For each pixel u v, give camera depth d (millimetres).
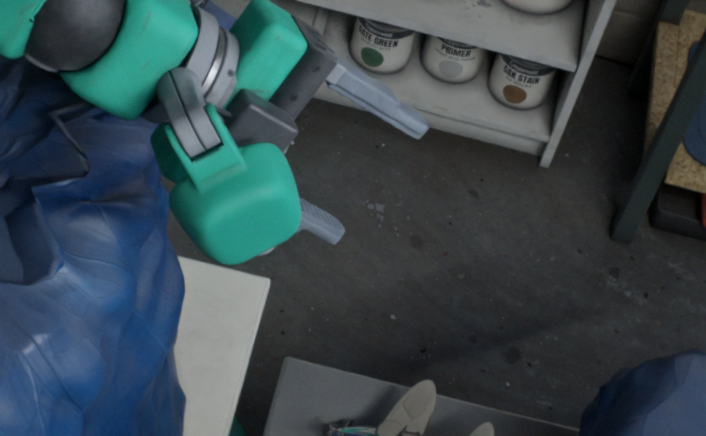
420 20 2399
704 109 2433
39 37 799
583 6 2477
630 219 2459
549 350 2354
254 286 1495
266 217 806
